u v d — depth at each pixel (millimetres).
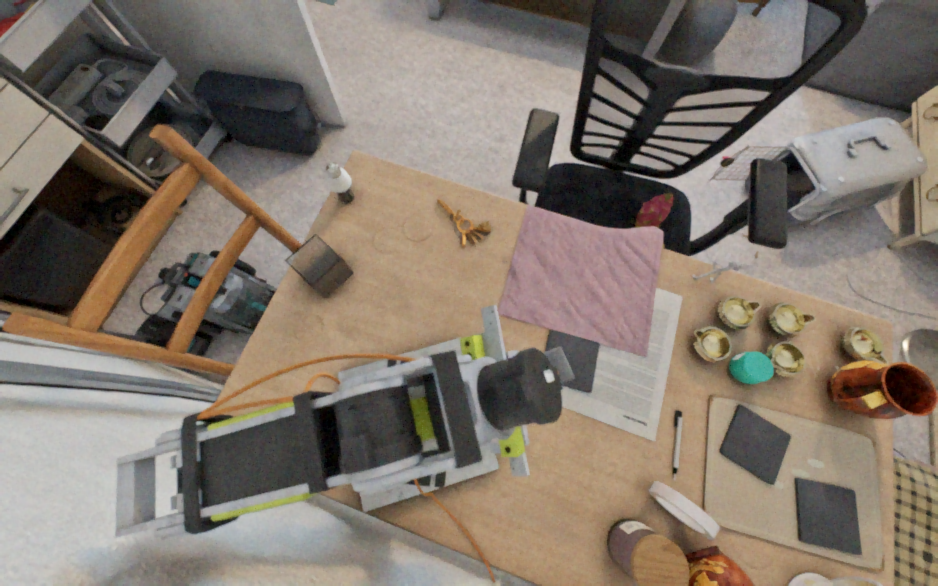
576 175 1173
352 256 775
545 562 611
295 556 462
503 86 1883
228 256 834
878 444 675
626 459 661
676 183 1715
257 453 288
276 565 428
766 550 621
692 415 686
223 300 1243
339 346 716
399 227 797
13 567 294
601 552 617
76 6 1046
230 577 378
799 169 1745
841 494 640
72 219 1517
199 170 709
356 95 1847
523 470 429
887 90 1802
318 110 1698
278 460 281
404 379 290
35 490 398
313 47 1384
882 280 1580
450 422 257
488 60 1931
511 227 801
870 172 1392
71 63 1329
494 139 1777
